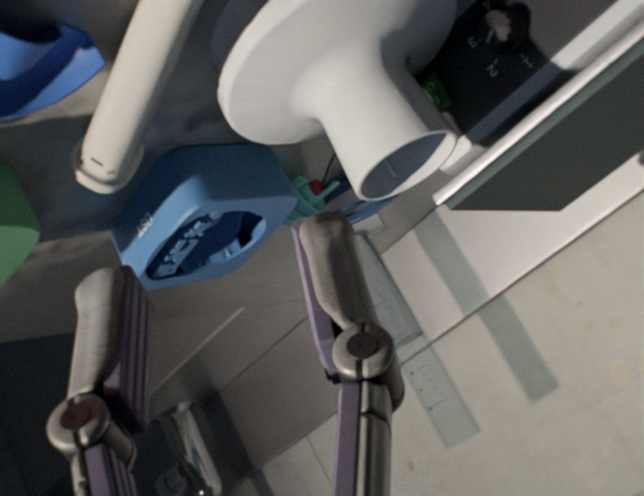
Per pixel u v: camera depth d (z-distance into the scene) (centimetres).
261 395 93.9
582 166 51.2
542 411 74.1
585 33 41.7
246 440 95.7
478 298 75.7
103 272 18.6
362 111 38.1
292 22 36.4
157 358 85.2
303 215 59.1
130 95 36.1
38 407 100.0
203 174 46.9
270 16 36.2
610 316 69.8
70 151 42.8
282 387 91.7
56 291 55.8
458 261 76.8
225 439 98.0
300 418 90.2
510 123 45.0
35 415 100.5
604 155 51.4
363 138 37.9
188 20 33.5
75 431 15.8
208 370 88.8
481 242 75.2
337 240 17.8
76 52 36.2
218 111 46.3
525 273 72.8
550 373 73.4
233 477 97.3
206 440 100.1
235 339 83.9
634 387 68.8
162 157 47.4
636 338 68.5
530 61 43.3
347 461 14.3
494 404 77.1
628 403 69.1
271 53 37.4
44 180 44.0
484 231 75.0
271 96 39.9
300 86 39.6
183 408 92.9
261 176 49.5
